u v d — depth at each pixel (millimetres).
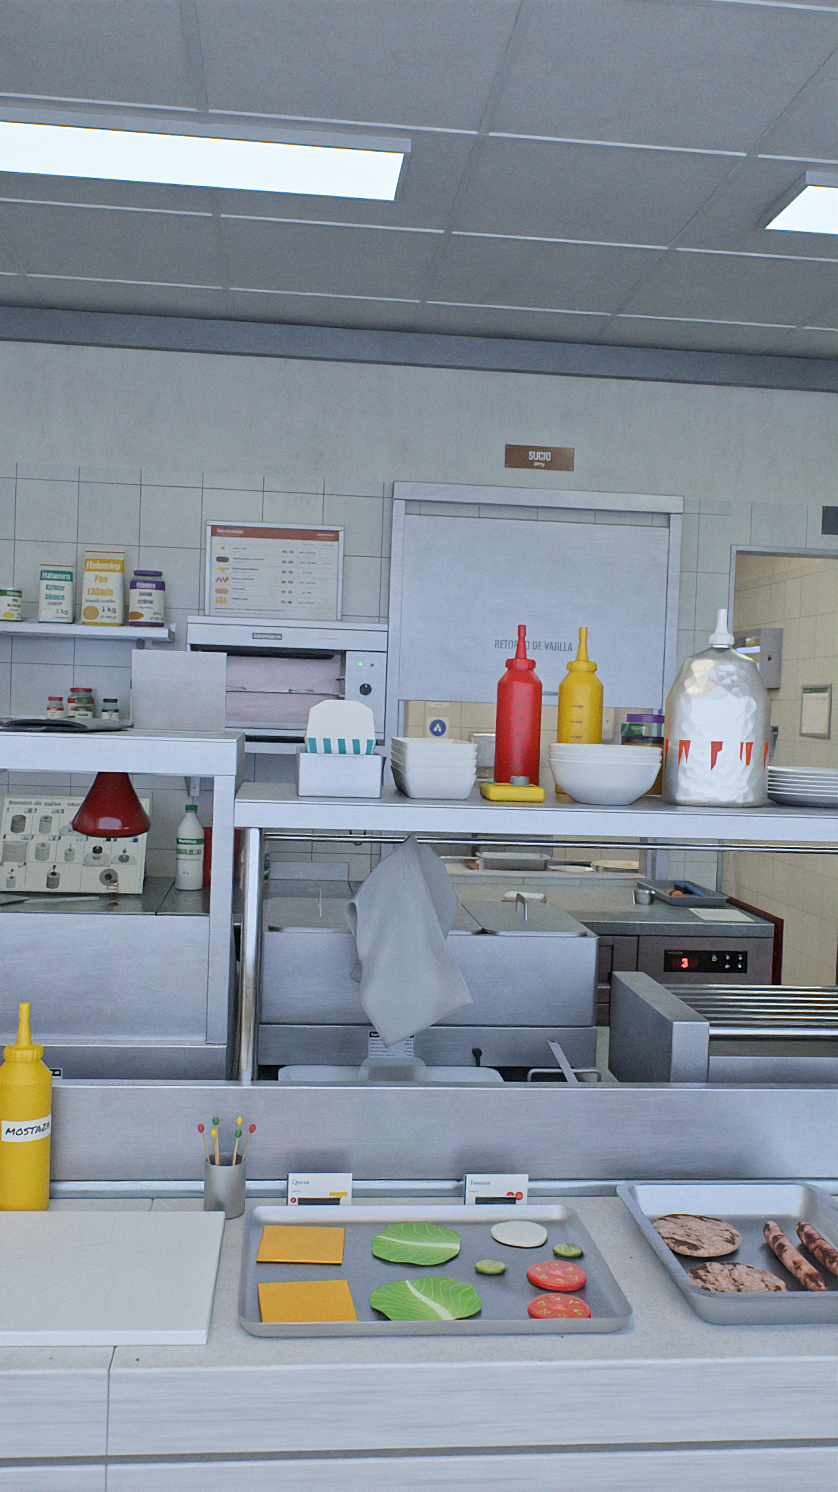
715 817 1712
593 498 4418
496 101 2677
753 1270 1443
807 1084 1744
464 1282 1421
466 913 2318
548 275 3752
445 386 4404
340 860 4419
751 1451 1283
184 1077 1811
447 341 4350
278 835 1973
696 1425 1276
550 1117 1689
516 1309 1361
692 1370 1274
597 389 4457
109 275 3891
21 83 2684
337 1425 1239
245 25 2422
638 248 3492
